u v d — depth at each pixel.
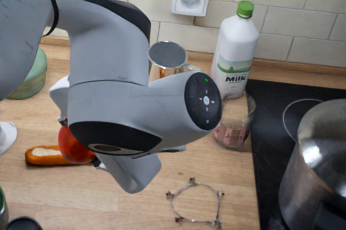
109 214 1.096
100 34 0.715
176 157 1.207
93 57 0.710
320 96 1.370
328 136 1.021
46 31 1.398
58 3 0.627
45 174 1.146
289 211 1.089
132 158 0.849
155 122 0.704
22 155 1.174
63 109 0.910
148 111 0.699
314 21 1.345
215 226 1.101
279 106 1.334
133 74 0.712
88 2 0.681
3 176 1.134
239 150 1.237
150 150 0.803
